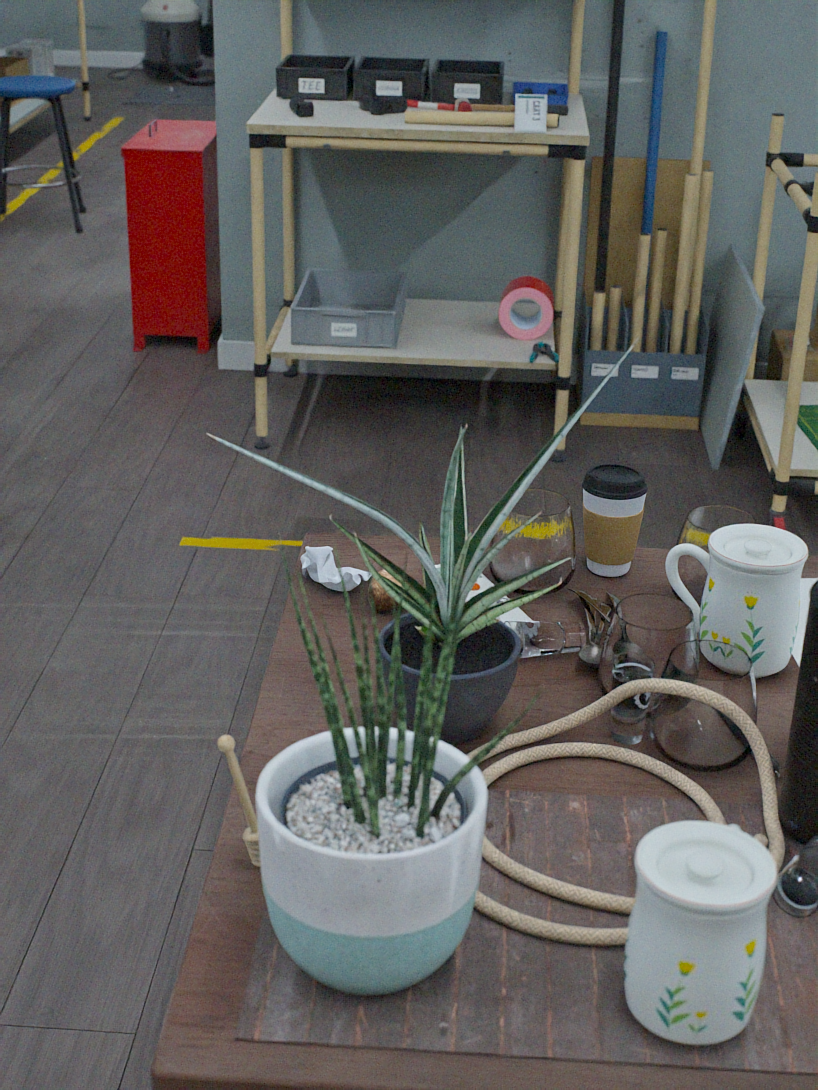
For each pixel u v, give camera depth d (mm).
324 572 1602
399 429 3991
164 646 2970
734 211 4102
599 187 4071
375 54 3989
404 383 4297
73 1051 2021
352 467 3763
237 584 3205
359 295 4116
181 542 3373
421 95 3758
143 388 4217
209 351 4500
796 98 3970
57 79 5597
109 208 5963
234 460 3787
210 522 3468
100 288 5030
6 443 3851
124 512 3505
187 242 4374
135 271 4419
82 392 4180
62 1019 2073
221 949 1094
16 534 3392
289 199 4114
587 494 1589
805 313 3211
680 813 1249
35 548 3333
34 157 6731
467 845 1005
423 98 3760
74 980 2141
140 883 2332
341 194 4148
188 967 1077
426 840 1008
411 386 4276
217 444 3874
